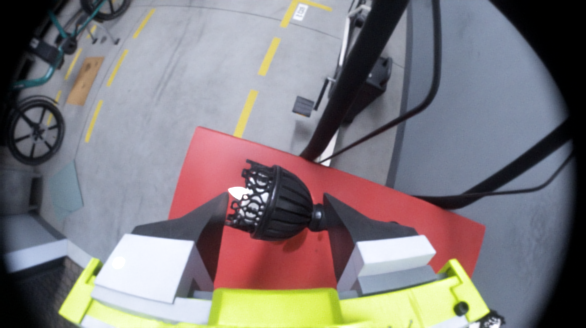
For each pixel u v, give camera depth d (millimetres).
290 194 114
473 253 297
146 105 1067
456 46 669
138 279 54
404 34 1231
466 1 548
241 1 1144
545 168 258
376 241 76
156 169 1058
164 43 1090
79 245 981
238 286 264
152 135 1064
